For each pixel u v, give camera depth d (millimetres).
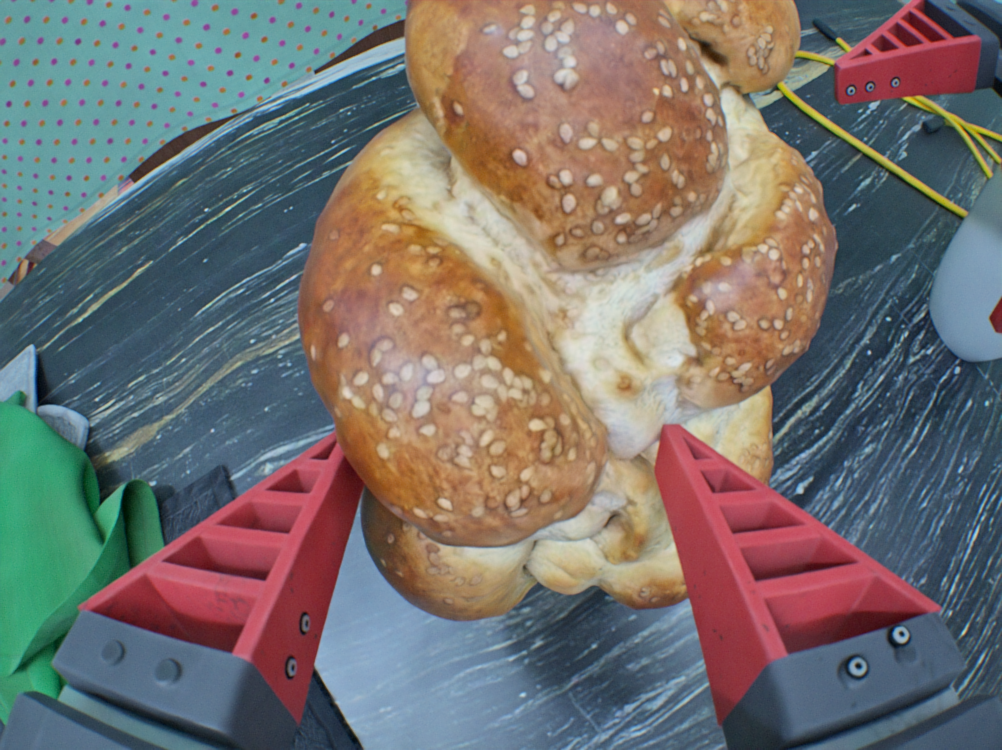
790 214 92
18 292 310
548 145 76
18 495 178
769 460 135
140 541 202
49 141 265
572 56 69
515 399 80
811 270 92
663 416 112
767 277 90
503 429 80
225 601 68
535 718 166
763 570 78
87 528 185
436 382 78
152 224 308
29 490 180
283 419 231
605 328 100
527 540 119
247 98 345
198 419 236
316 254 93
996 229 142
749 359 95
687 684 165
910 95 108
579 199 80
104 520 196
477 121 77
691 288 95
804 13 365
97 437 238
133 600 65
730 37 93
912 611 56
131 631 55
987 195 148
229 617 70
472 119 78
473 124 78
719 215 98
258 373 243
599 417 104
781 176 97
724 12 90
